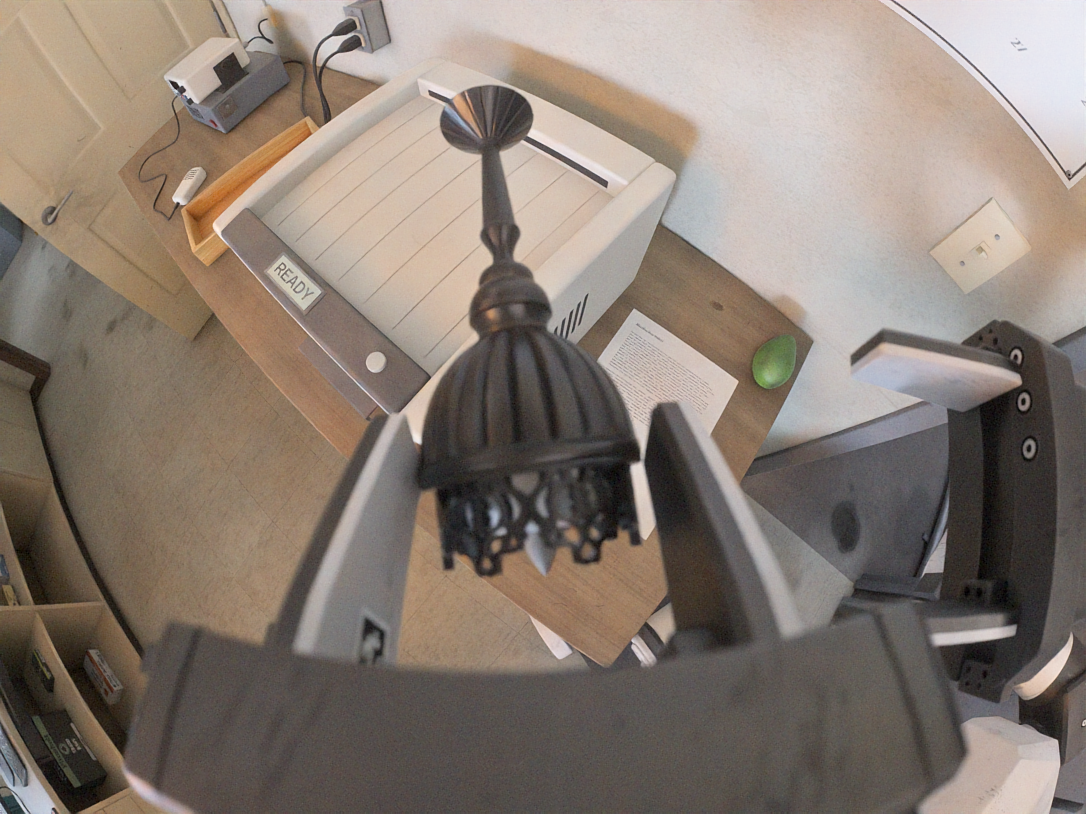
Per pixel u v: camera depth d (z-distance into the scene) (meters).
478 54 0.517
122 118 0.656
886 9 0.161
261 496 1.359
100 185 0.728
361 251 0.378
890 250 0.365
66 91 0.408
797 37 0.250
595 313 0.515
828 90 0.276
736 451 0.529
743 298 0.588
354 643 0.057
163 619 1.197
